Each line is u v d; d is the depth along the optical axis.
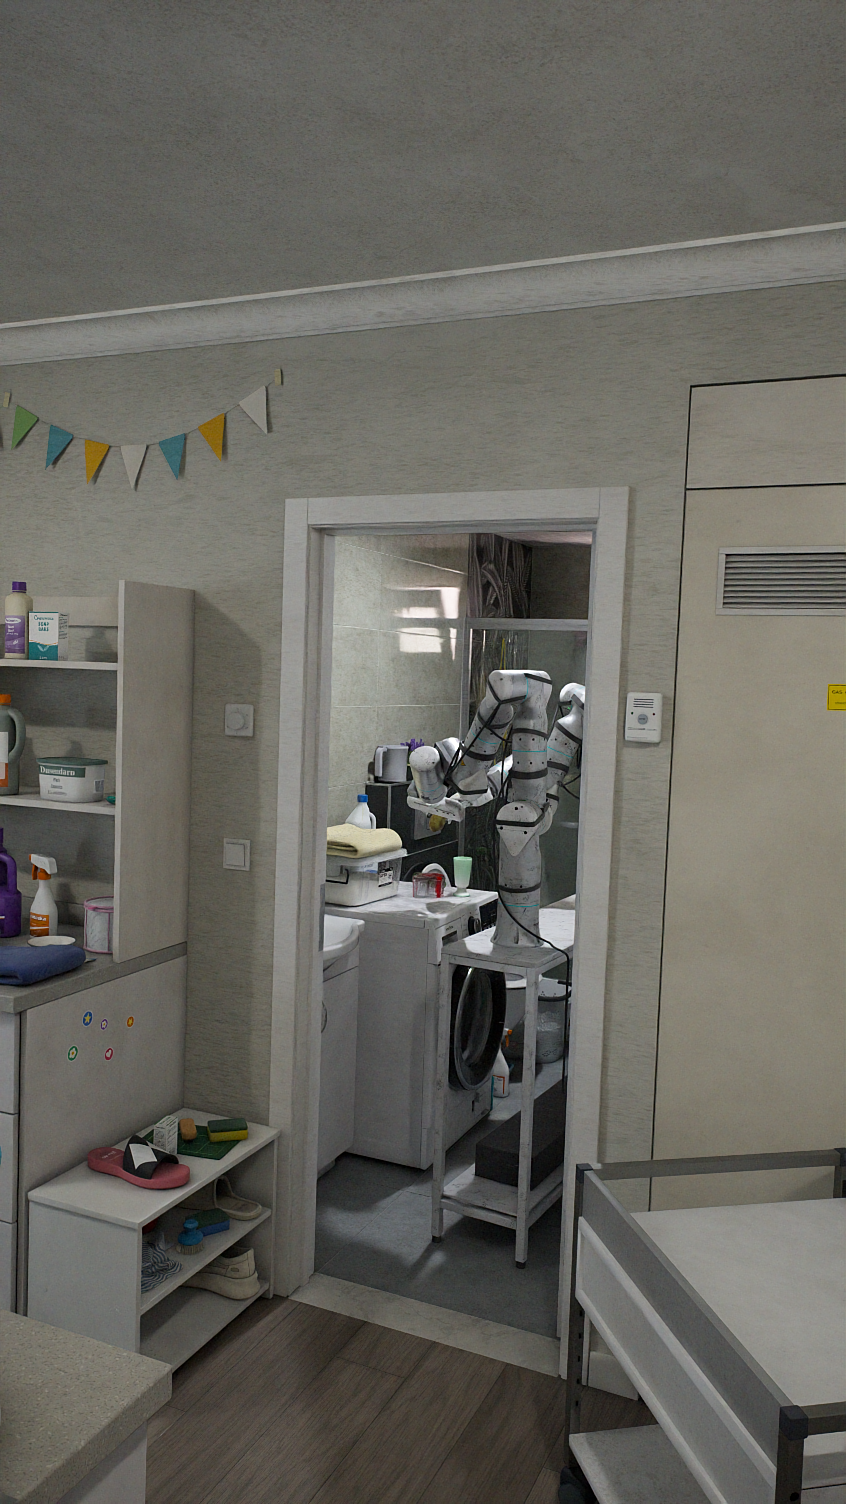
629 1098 2.680
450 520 2.773
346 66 1.791
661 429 2.570
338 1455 2.474
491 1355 2.851
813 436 2.441
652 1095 2.657
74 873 3.323
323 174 2.177
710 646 2.550
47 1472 1.077
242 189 2.258
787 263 2.426
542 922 3.741
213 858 3.123
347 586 4.366
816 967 2.494
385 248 2.540
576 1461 2.331
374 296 2.795
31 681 3.351
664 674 2.595
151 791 2.981
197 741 3.125
